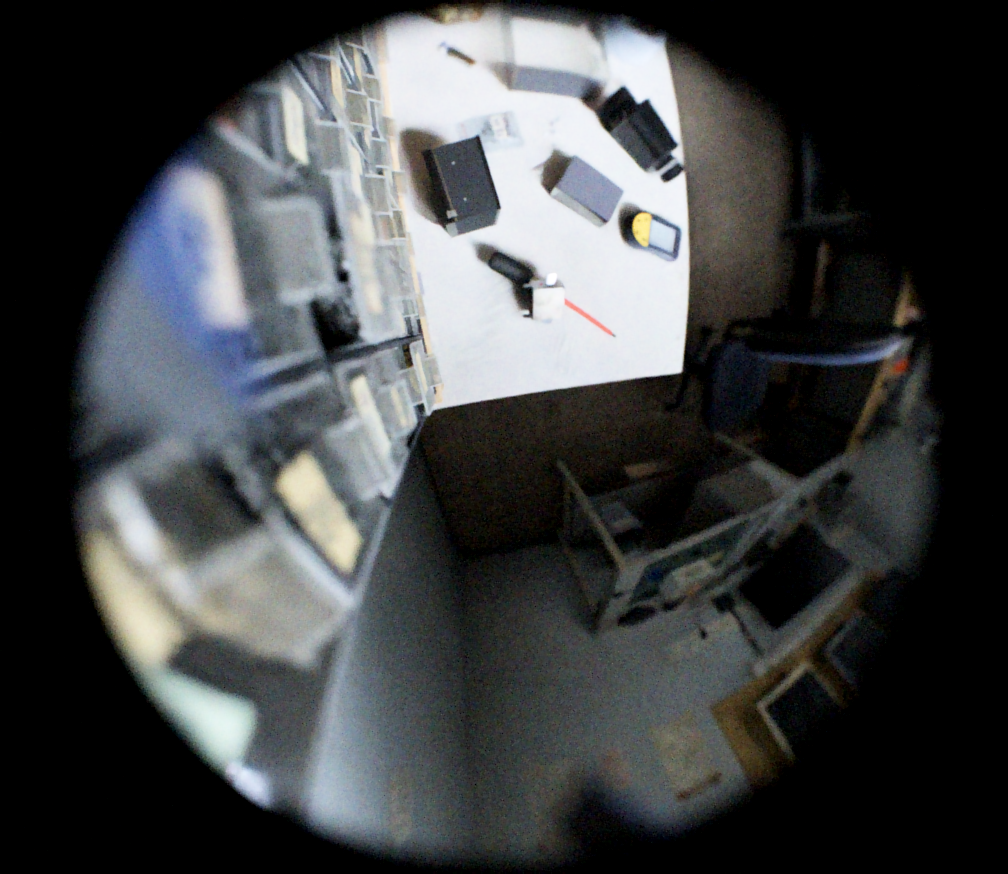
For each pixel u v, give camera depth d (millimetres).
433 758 402
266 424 59
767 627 771
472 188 198
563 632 1078
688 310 1081
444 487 1367
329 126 57
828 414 1154
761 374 814
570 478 1201
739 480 942
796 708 372
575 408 1260
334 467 69
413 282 226
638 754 522
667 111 191
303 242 82
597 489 1564
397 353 163
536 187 253
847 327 369
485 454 1307
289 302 53
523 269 287
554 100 187
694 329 1136
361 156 95
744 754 377
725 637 822
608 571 1360
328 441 71
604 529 882
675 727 569
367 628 419
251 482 67
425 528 1016
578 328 360
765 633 752
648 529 1581
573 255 306
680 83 475
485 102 183
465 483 1375
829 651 467
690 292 1034
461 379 372
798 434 1438
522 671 926
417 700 477
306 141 54
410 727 392
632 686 771
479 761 584
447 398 383
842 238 696
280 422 59
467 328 338
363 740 253
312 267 82
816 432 999
